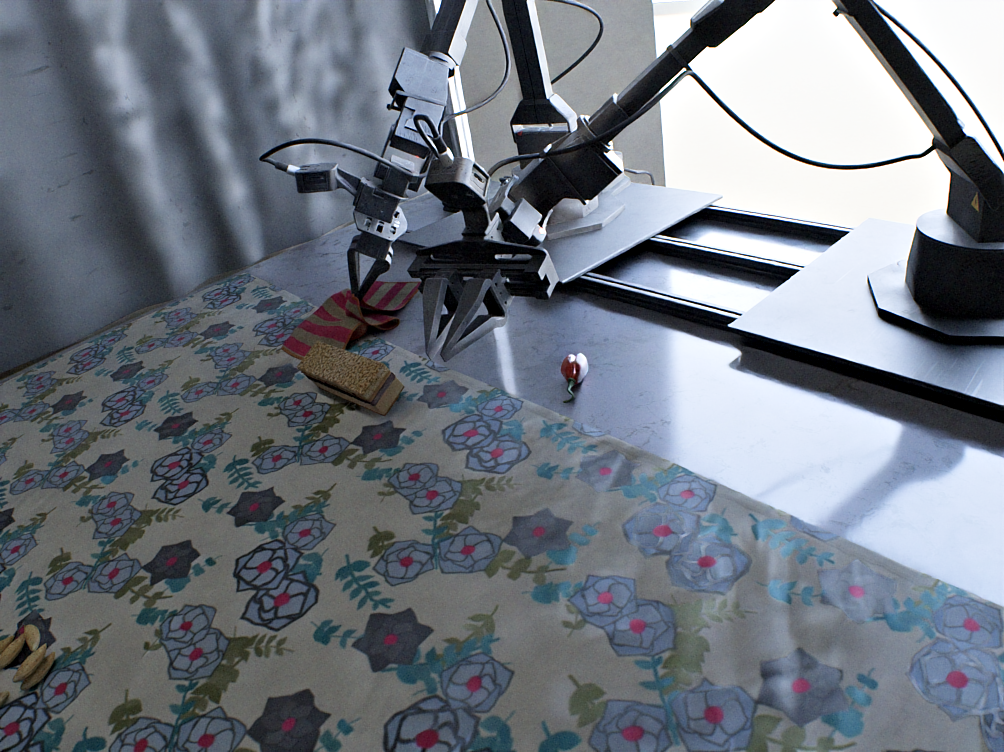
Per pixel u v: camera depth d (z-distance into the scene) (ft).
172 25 3.398
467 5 2.663
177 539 1.981
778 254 3.070
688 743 1.241
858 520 1.652
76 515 2.152
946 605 1.387
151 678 1.538
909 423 1.931
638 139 8.080
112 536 2.032
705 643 1.430
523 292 2.142
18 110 3.038
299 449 2.302
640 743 1.258
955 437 1.843
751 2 1.826
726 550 1.645
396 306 3.183
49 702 1.493
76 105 3.213
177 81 3.519
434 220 4.246
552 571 1.678
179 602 1.752
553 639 1.503
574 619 1.542
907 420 1.944
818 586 1.502
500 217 2.239
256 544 1.917
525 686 1.409
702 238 3.357
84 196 3.393
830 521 1.667
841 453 1.874
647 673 1.391
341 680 1.482
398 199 2.664
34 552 2.008
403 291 3.333
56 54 3.072
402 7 4.348
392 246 3.948
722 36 1.926
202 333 3.302
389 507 1.978
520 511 1.883
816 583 1.511
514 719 1.345
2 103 2.968
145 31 3.341
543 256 2.074
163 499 2.165
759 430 2.023
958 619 1.350
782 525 1.682
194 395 2.755
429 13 4.359
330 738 1.357
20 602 1.813
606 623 1.519
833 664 1.326
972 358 2.004
